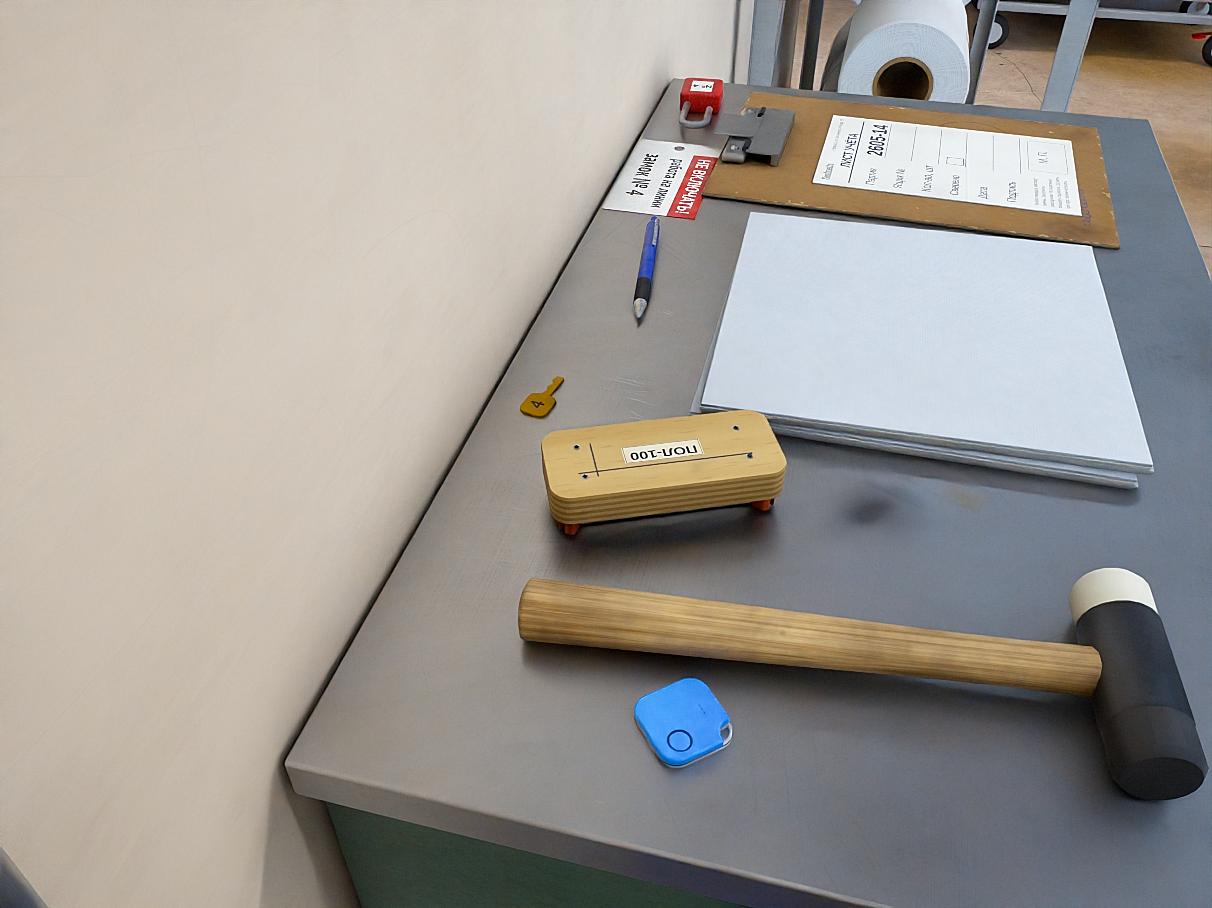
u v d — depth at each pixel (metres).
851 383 0.597
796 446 0.577
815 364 0.612
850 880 0.381
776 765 0.419
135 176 0.285
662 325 0.675
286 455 0.392
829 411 0.576
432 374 0.527
